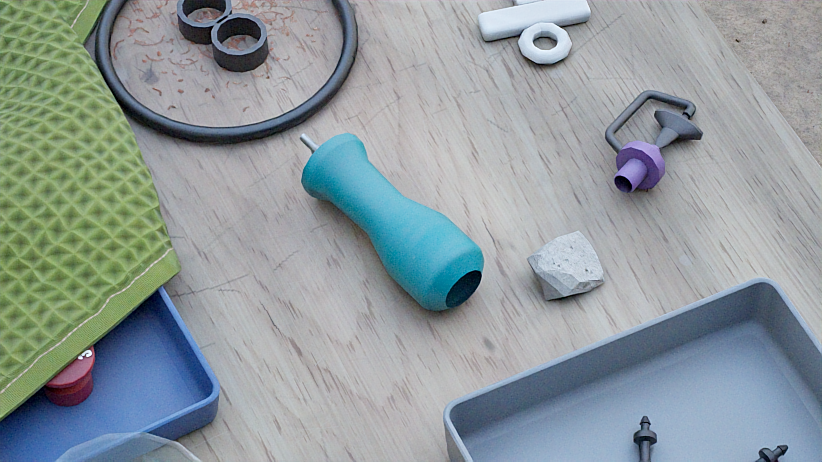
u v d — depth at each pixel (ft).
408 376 2.687
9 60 2.953
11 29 2.982
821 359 2.599
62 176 2.760
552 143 2.921
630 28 3.053
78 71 2.902
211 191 2.868
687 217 2.843
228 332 2.727
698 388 2.666
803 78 6.605
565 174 2.888
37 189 2.743
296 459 2.612
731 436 2.623
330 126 2.939
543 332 2.729
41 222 2.714
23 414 2.639
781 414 2.642
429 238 2.685
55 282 2.669
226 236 2.822
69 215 2.721
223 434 2.634
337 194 2.779
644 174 2.830
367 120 2.946
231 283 2.775
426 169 2.892
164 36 3.041
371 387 2.677
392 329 2.731
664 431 2.627
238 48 3.027
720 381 2.672
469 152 2.911
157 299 2.702
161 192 2.867
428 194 2.866
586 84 2.987
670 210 2.851
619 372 2.668
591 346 2.599
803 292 2.769
